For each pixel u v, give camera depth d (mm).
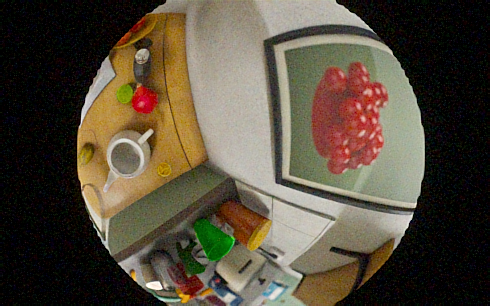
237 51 142
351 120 88
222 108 234
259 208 307
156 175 252
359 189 104
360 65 52
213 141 329
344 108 89
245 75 159
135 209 219
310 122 125
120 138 118
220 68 183
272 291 301
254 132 205
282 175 195
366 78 55
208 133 330
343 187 122
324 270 261
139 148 160
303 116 127
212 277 289
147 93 151
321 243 206
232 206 280
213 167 425
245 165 270
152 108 183
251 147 228
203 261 248
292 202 217
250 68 146
